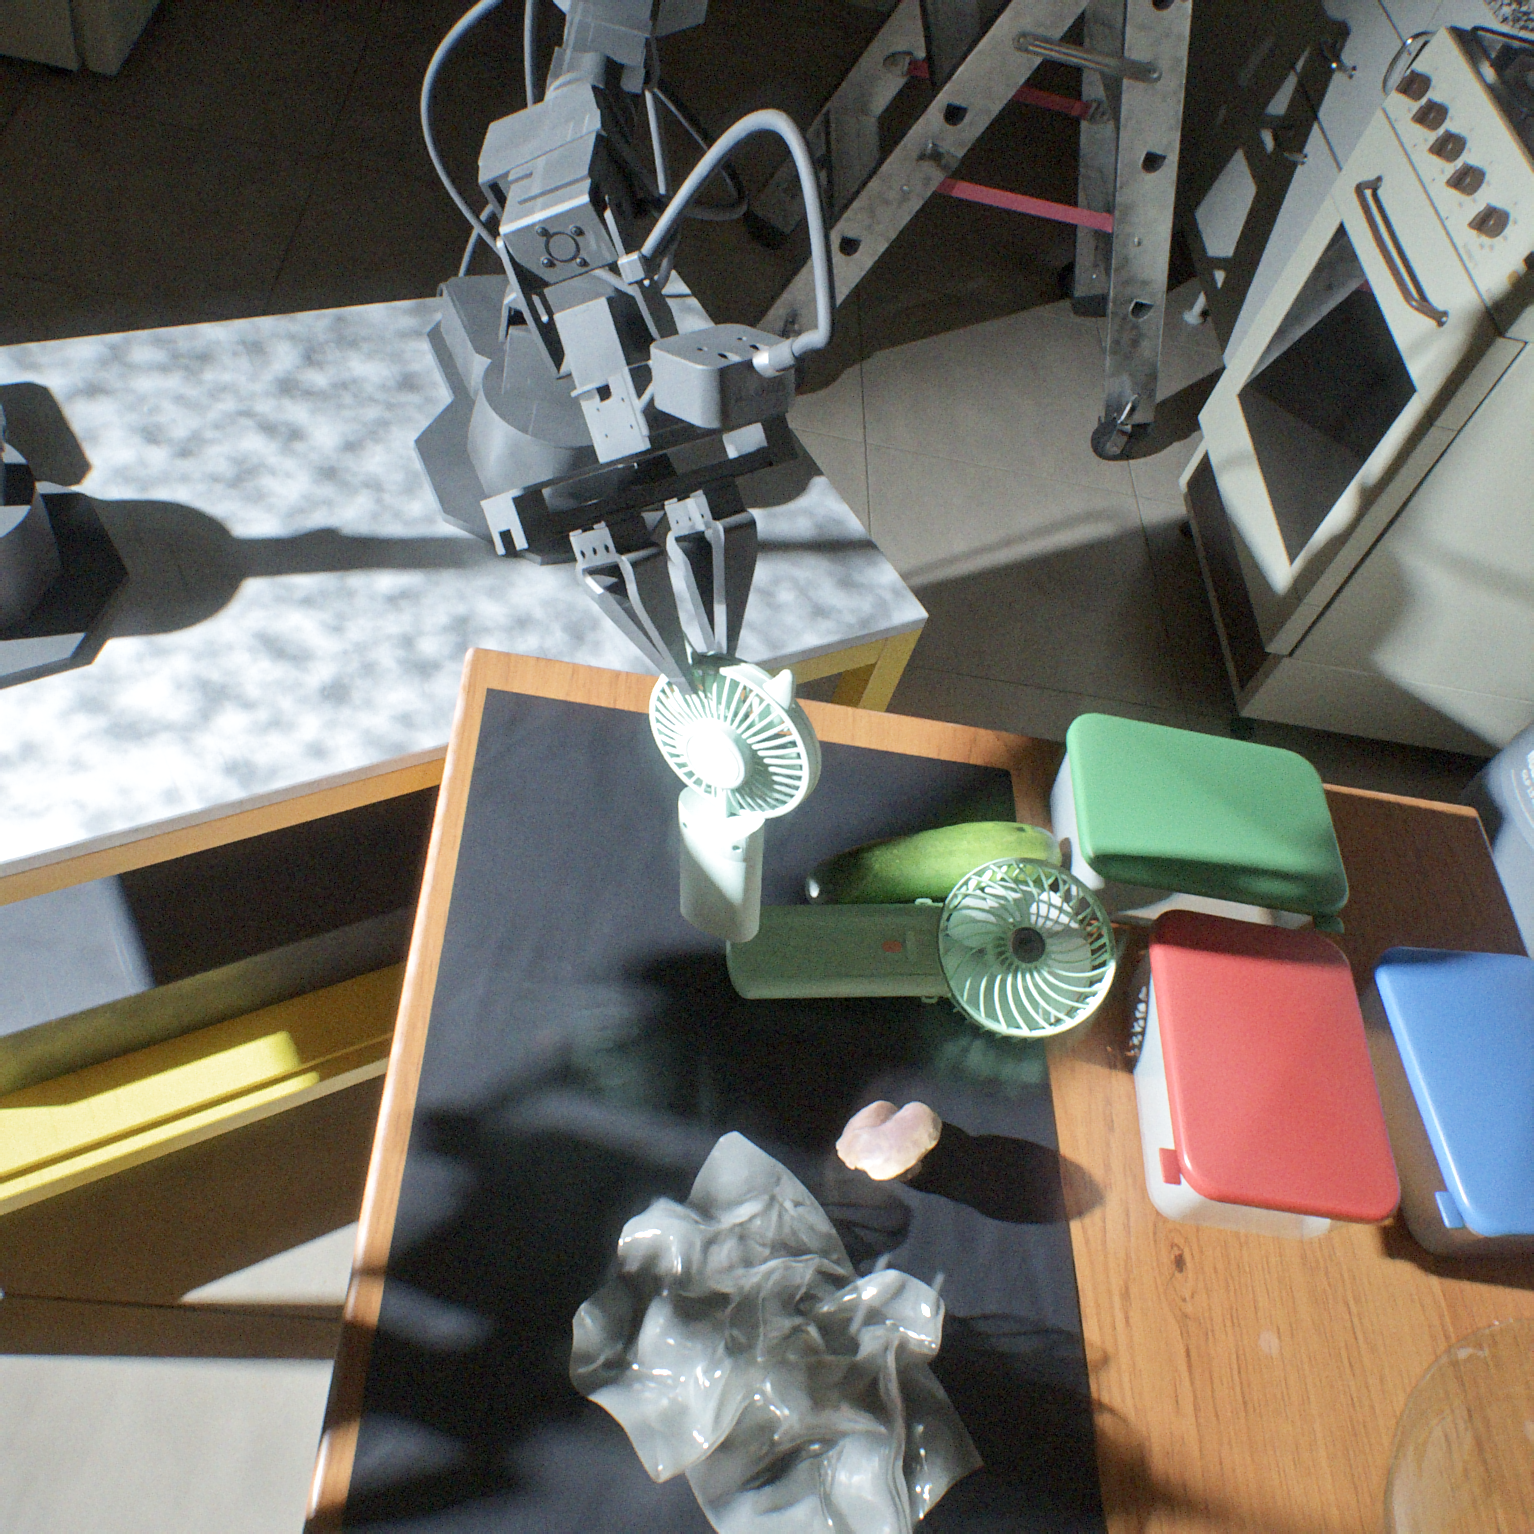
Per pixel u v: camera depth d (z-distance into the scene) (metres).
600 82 0.685
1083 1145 0.820
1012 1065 0.840
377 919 1.296
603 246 0.631
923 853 0.869
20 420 1.081
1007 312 2.754
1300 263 2.065
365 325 1.242
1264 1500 0.721
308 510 1.095
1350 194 1.957
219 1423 1.303
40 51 2.424
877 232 2.234
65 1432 1.270
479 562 1.104
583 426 1.104
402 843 1.345
